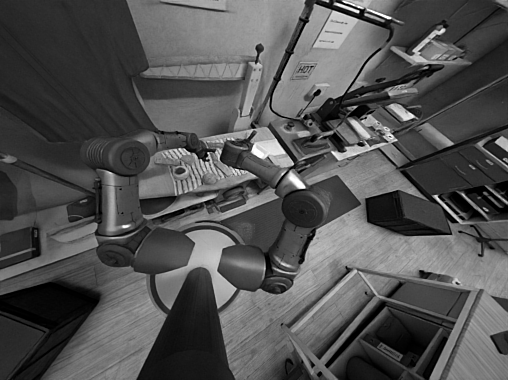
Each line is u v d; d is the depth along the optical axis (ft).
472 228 7.727
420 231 5.903
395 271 5.729
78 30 1.097
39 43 1.090
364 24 2.758
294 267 1.125
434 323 3.766
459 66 6.276
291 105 4.163
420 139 8.616
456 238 7.173
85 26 1.092
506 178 5.804
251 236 5.177
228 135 3.283
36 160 2.679
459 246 6.982
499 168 5.857
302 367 3.929
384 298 4.577
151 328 3.677
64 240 3.509
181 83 2.439
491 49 5.971
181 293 0.600
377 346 3.860
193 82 2.501
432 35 3.104
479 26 4.225
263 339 4.022
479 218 7.017
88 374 3.173
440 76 6.462
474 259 6.816
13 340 2.368
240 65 2.273
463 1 3.175
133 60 1.359
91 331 3.453
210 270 1.089
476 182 6.424
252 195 5.925
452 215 7.399
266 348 3.952
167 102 2.645
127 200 1.042
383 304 5.059
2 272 3.291
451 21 3.592
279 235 1.160
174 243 1.133
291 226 1.066
